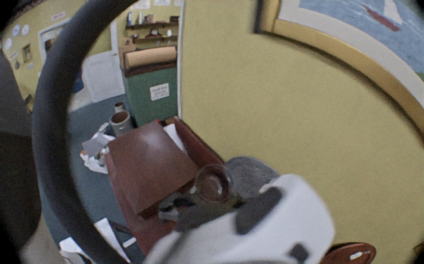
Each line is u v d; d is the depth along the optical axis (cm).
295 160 30.0
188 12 35.4
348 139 18.3
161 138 54.9
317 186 26.7
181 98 61.7
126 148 47.5
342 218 21.4
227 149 50.3
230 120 42.9
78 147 137.7
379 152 12.9
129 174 39.5
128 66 122.7
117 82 243.0
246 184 43.6
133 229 32.0
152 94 159.8
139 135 54.1
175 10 235.5
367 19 6.6
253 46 26.6
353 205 18.6
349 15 8.9
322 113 21.3
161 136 55.8
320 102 20.9
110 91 242.4
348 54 12.1
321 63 17.8
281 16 18.0
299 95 23.8
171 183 40.6
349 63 12.7
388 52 6.4
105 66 202.7
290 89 24.8
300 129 26.4
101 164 113.1
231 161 45.7
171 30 268.0
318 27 14.4
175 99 192.1
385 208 10.5
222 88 39.8
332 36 12.8
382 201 11.7
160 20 232.0
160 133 57.0
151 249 28.5
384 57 7.4
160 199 35.7
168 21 246.2
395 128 9.3
